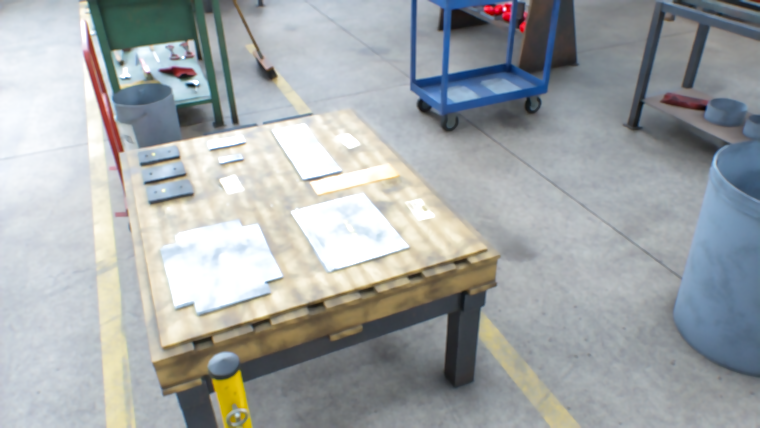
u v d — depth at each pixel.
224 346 1.546
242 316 1.574
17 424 2.013
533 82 4.064
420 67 4.842
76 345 2.315
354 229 1.894
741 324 2.045
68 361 2.246
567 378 2.141
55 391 2.128
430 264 1.745
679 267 2.655
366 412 2.032
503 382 2.130
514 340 2.300
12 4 6.766
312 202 2.039
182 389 1.546
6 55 5.261
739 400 2.049
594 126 3.872
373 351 2.264
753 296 1.969
